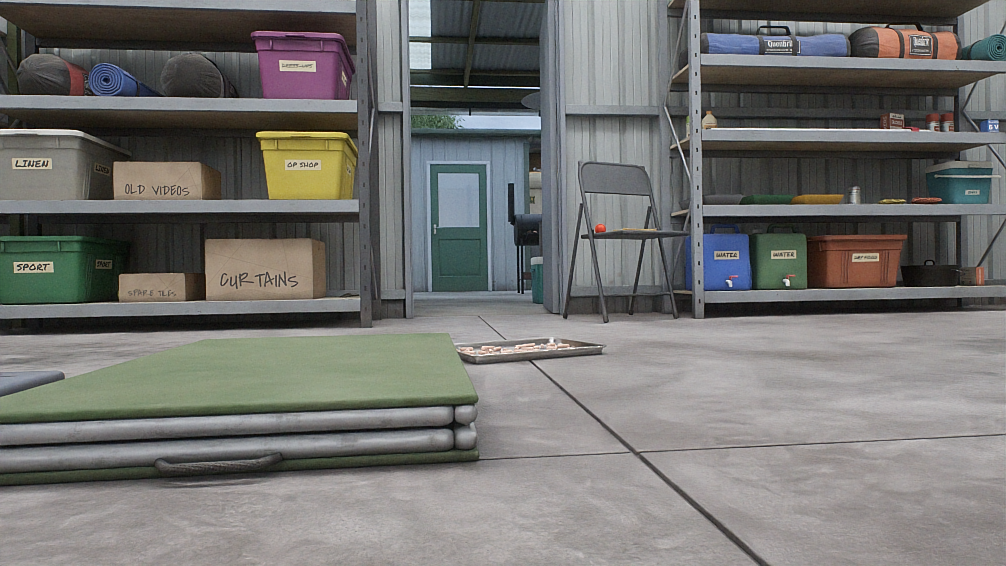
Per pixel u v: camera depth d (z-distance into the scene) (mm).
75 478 767
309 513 657
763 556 542
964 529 591
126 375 1042
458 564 535
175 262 3654
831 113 4031
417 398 821
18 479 759
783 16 3938
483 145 10371
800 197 3557
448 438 827
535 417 1086
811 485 719
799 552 548
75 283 3017
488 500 687
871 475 751
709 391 1299
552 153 3935
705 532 594
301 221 3616
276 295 3131
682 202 3726
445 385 899
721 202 3469
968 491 692
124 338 2723
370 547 572
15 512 673
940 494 684
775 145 3777
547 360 1810
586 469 791
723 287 3512
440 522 628
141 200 2986
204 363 1178
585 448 887
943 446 869
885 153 4012
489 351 1967
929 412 1077
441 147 10293
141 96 3169
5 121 3555
